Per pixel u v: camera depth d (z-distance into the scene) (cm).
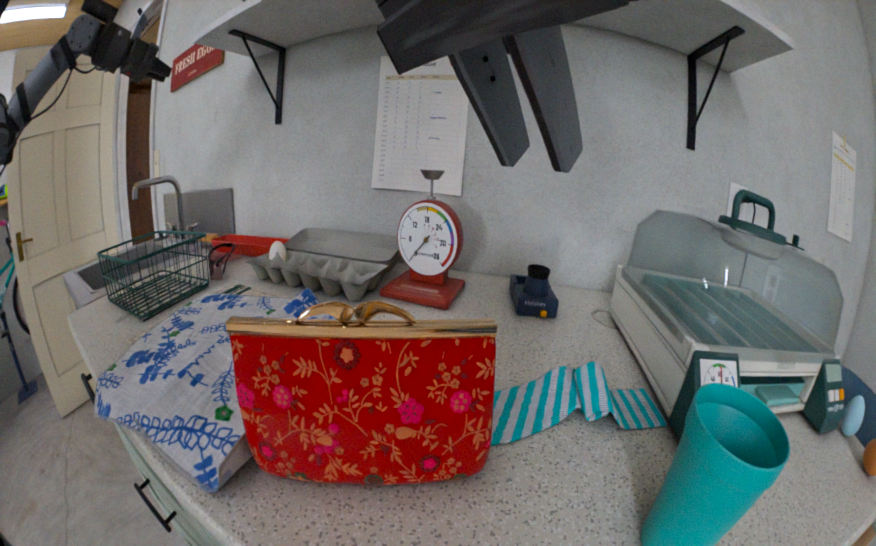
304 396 17.3
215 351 28.6
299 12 46.3
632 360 36.2
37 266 54.7
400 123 62.9
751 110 39.9
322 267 57.9
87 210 90.9
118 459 74.3
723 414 13.3
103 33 19.2
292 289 52.2
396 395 18.3
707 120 45.2
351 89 63.2
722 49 32.8
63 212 71.8
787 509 10.0
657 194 53.4
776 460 8.0
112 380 20.3
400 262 71.9
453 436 19.1
